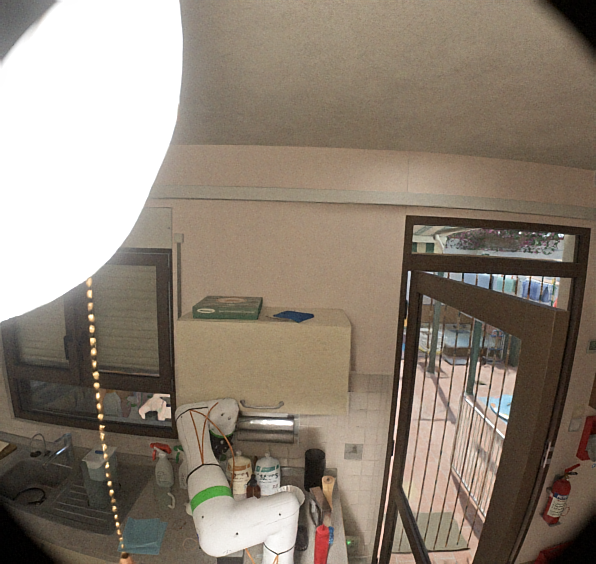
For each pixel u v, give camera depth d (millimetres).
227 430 1205
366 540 1772
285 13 580
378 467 1706
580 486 1727
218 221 1555
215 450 1305
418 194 1479
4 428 1719
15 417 1738
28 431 1715
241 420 1596
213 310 1302
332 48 700
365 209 1540
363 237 1557
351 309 1602
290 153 1511
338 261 1573
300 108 1061
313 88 910
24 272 60
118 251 1602
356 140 1382
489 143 1287
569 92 762
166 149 1514
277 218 1550
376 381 1642
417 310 1488
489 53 656
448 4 516
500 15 520
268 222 1553
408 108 1014
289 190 1483
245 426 1591
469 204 1481
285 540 870
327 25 615
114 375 1681
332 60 752
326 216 1546
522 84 772
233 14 582
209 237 1565
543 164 1493
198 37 659
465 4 508
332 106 1035
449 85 833
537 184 1506
